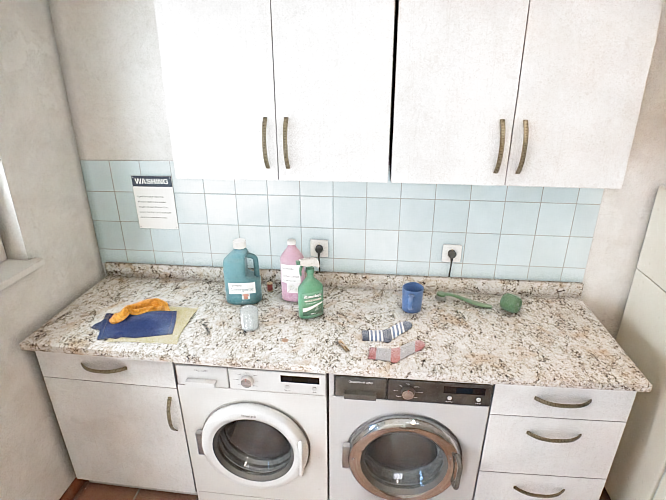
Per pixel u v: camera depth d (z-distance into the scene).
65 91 1.949
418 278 2.083
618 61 1.370
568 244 1.960
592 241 1.945
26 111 1.734
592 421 1.615
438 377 1.542
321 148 1.583
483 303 1.954
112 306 1.976
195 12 1.456
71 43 1.869
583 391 1.569
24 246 1.759
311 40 1.450
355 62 1.461
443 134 1.518
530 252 1.994
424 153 1.549
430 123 1.509
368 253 2.085
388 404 1.687
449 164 1.554
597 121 1.444
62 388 1.853
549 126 1.468
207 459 1.914
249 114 1.565
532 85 1.426
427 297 2.043
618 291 2.020
